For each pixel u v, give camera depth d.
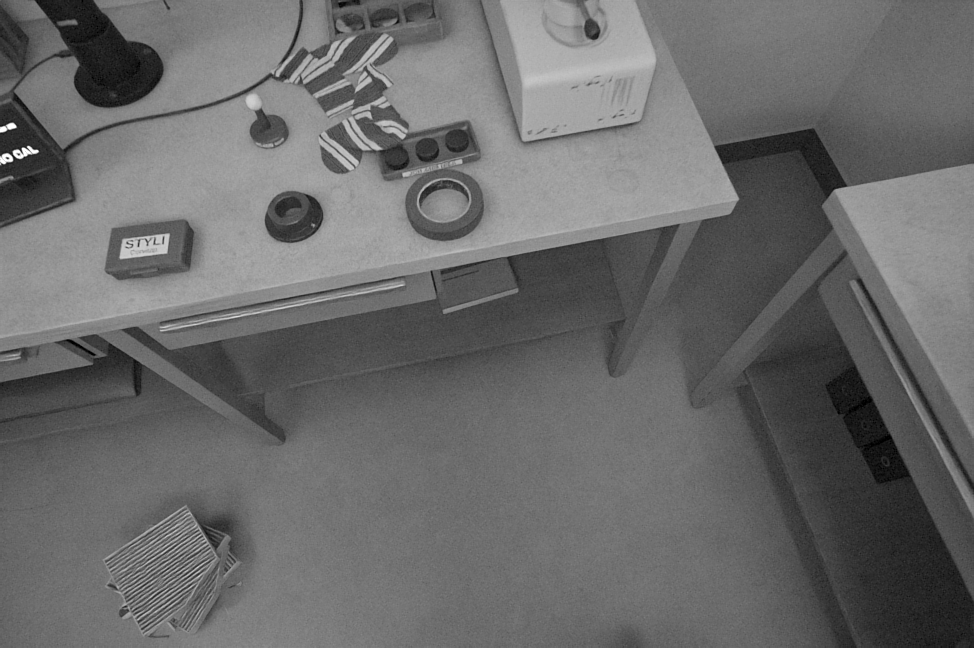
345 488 1.564
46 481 1.599
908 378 0.761
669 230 1.030
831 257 0.913
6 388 1.459
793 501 1.511
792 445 1.376
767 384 1.441
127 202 0.928
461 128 0.963
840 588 1.244
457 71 1.026
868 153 1.694
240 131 0.984
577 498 1.532
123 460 1.617
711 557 1.461
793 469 1.352
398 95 1.007
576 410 1.634
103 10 1.129
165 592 1.327
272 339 1.540
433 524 1.517
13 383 1.468
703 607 1.414
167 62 1.061
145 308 0.845
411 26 1.024
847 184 1.803
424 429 1.625
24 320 0.843
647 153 0.934
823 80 1.716
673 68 1.012
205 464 1.604
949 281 0.764
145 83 1.020
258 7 1.117
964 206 0.812
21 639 1.435
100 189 0.941
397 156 0.926
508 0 0.884
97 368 1.478
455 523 1.516
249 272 0.865
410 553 1.489
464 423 1.629
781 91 1.723
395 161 0.922
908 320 0.744
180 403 1.472
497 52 1.005
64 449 1.636
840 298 0.883
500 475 1.565
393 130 0.935
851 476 1.341
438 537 1.503
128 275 0.857
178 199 0.927
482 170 0.931
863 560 1.266
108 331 0.929
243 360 1.517
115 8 1.130
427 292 0.982
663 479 1.546
